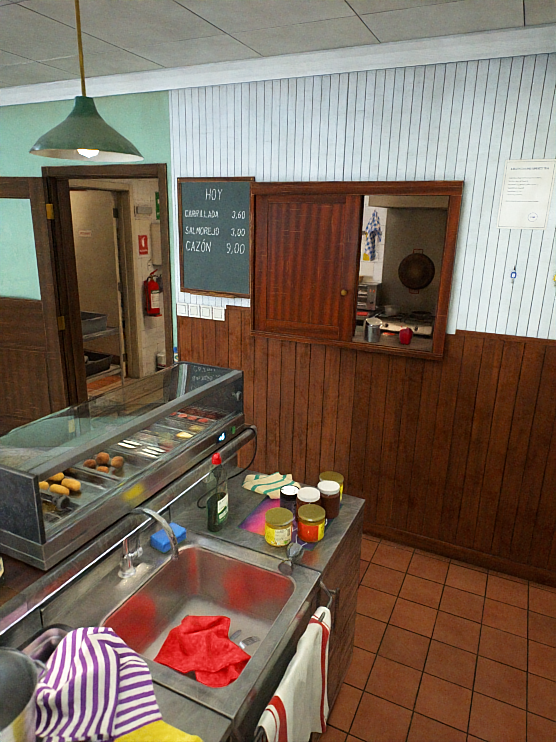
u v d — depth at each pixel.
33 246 3.696
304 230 2.762
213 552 1.554
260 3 1.935
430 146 2.417
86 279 5.838
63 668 1.093
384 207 5.286
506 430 2.592
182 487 1.553
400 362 2.741
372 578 2.716
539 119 2.207
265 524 1.561
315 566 1.480
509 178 2.309
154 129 3.030
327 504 1.693
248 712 1.130
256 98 2.719
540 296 2.376
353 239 2.653
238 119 2.791
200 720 1.020
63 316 3.735
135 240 5.492
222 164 2.898
